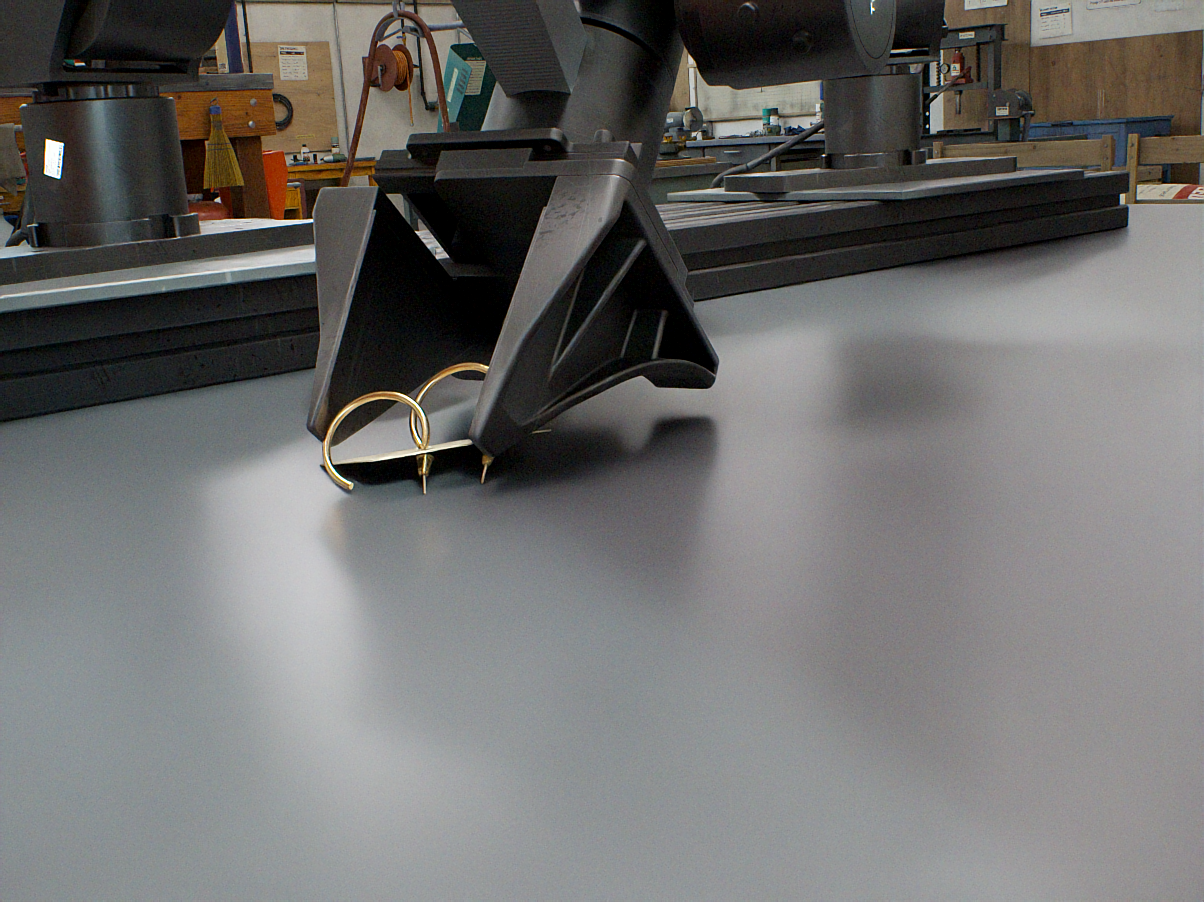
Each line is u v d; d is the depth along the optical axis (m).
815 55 0.417
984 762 0.189
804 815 0.178
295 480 0.378
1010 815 0.174
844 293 0.712
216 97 4.271
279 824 0.184
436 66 4.530
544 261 0.362
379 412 0.393
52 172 0.559
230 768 0.202
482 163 0.387
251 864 0.174
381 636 0.253
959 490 0.326
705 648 0.237
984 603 0.250
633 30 0.434
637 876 0.166
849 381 0.471
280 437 0.437
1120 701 0.206
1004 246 0.888
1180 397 0.413
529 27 0.399
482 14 0.399
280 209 4.615
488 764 0.198
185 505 0.358
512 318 0.357
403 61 11.073
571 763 0.197
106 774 0.202
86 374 0.509
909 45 0.873
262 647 0.251
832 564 0.278
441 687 0.227
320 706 0.223
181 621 0.268
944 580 0.264
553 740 0.205
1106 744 0.192
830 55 0.416
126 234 0.562
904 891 0.159
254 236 0.610
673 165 4.760
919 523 0.302
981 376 0.465
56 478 0.399
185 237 0.580
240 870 0.173
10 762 0.209
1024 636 0.233
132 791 0.196
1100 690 0.210
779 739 0.200
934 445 0.372
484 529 0.319
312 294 0.566
